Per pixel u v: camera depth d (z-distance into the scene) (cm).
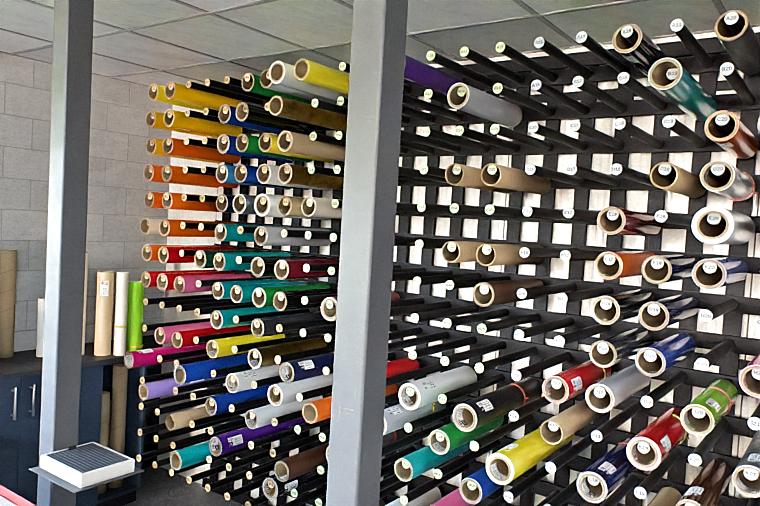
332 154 334.2
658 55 237.6
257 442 331.6
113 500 401.6
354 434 158.0
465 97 261.2
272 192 404.2
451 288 261.3
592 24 259.4
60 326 239.8
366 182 155.5
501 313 299.1
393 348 285.3
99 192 422.9
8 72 373.8
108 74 413.9
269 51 330.8
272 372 354.6
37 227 392.9
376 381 160.7
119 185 433.9
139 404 385.4
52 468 231.2
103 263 428.8
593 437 228.2
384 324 161.6
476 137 268.1
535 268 299.9
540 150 295.9
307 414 297.5
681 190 226.5
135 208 444.6
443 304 317.9
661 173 214.8
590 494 230.1
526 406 253.8
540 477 267.9
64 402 243.2
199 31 302.3
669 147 264.0
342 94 336.3
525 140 269.7
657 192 268.8
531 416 297.2
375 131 154.0
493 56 313.7
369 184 155.0
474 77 295.1
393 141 159.0
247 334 383.0
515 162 305.5
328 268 317.8
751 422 200.1
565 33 272.8
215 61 359.9
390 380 285.7
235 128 400.3
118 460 234.6
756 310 246.4
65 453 238.4
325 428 372.1
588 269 289.0
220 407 346.4
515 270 305.7
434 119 327.7
